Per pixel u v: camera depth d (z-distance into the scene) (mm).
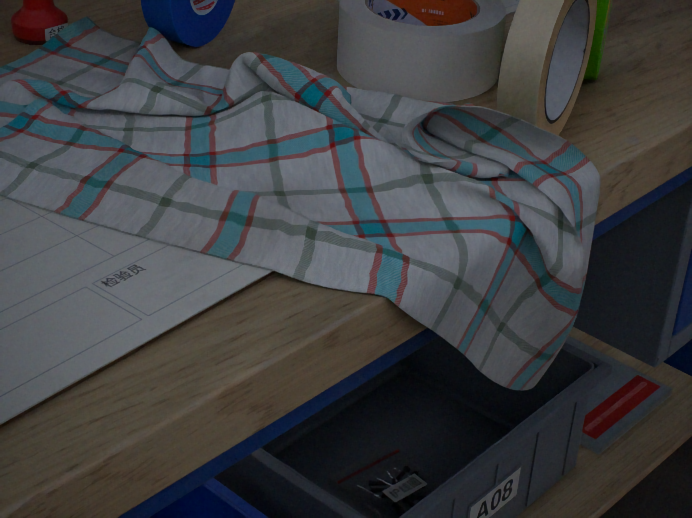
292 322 626
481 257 700
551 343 779
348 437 1532
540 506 1451
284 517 1298
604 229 893
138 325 610
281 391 614
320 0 1011
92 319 612
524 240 735
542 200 743
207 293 637
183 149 776
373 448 1517
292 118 781
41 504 517
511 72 749
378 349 665
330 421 1556
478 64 854
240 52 913
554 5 742
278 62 810
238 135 782
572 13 809
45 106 790
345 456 1502
